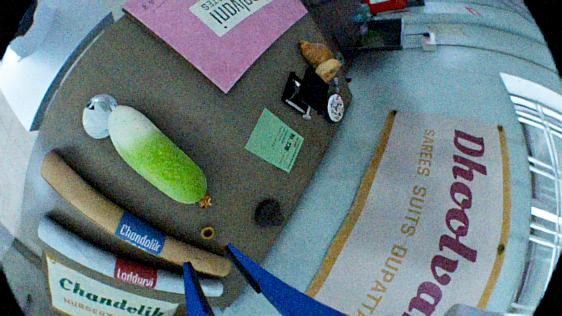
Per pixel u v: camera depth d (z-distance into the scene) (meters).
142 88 0.202
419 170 0.328
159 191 0.257
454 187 0.249
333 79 0.516
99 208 0.154
